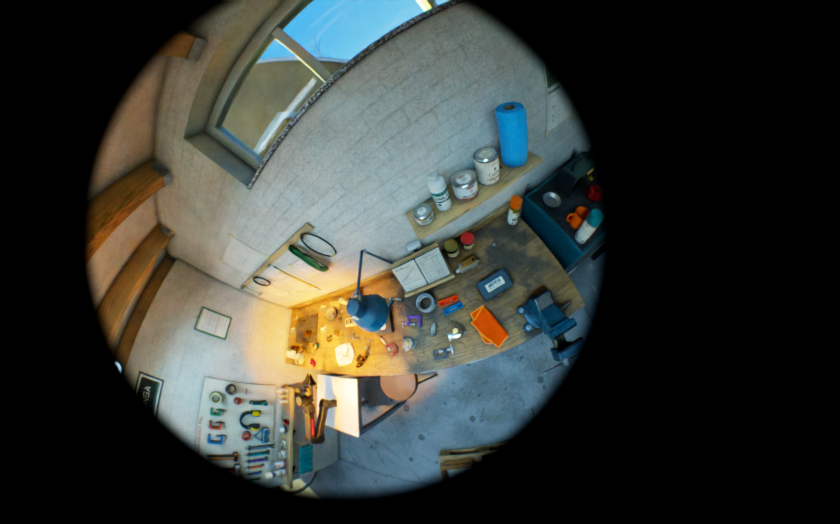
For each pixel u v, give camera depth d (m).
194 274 1.026
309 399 0.618
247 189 0.545
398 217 0.686
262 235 0.751
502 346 0.358
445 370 0.922
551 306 0.230
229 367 0.843
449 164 0.482
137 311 0.466
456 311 0.613
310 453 0.553
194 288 0.971
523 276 0.426
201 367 0.659
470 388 0.667
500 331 0.393
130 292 0.320
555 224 0.329
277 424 0.741
